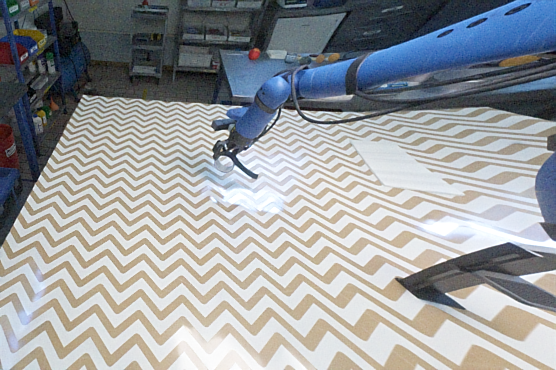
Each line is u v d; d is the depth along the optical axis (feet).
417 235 3.034
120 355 2.096
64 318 2.283
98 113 4.799
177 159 3.872
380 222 3.121
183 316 2.310
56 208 3.164
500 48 1.569
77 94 10.988
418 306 2.534
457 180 3.651
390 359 2.250
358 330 2.334
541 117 5.364
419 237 3.019
